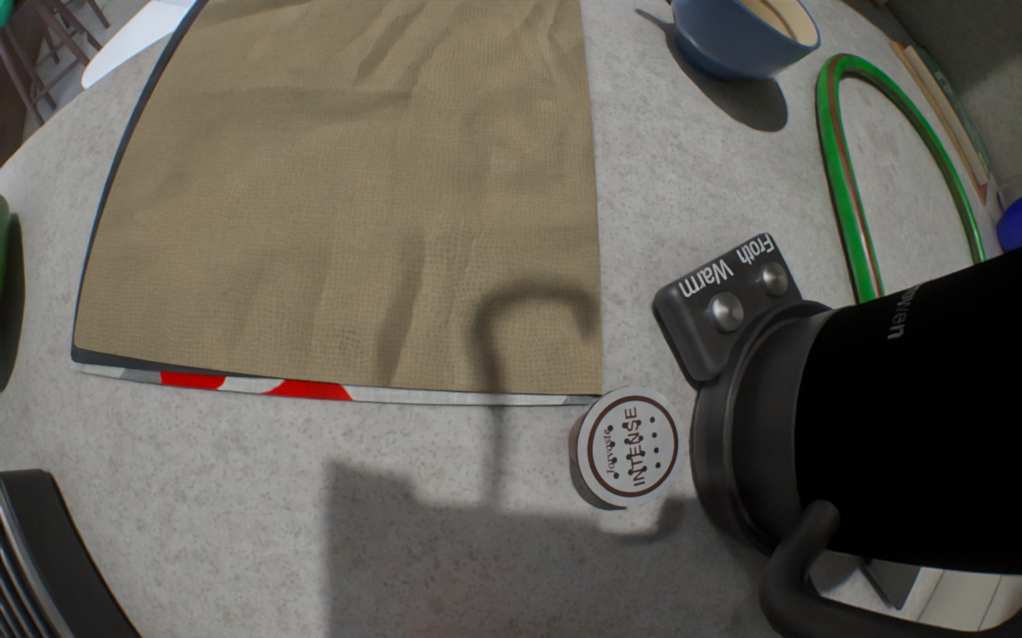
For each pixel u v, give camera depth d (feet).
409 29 0.544
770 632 0.471
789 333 0.451
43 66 2.593
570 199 0.531
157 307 0.371
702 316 0.488
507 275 0.486
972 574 0.519
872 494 0.258
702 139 0.645
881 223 0.769
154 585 0.295
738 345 0.478
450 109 0.525
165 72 0.428
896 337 0.278
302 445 0.398
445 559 0.407
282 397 0.404
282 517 0.372
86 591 0.221
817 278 0.647
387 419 0.429
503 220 0.501
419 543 0.405
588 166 0.551
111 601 0.253
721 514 0.449
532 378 0.465
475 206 0.498
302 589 0.356
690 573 0.468
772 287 0.514
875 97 0.971
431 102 0.521
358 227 0.459
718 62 0.615
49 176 0.347
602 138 0.588
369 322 0.438
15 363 0.282
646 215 0.573
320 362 0.415
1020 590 0.325
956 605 0.489
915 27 1.540
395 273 0.458
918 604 0.574
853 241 0.653
